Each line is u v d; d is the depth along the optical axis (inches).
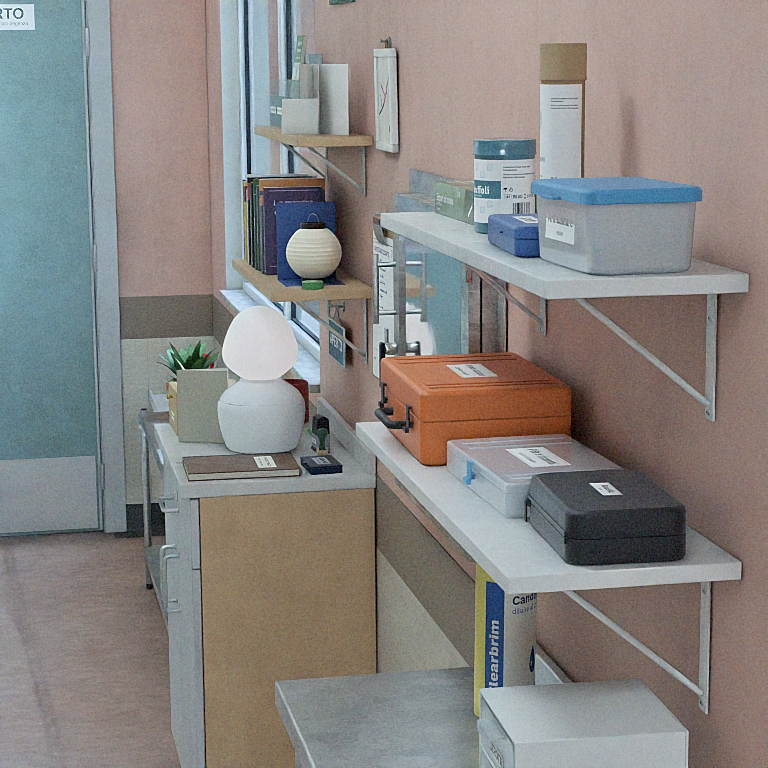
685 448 85.80
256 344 164.92
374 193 154.99
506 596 102.85
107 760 191.31
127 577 258.31
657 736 80.56
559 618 107.04
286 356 165.90
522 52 109.58
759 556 77.77
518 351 113.23
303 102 158.73
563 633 106.38
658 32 86.95
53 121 271.40
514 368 104.66
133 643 229.29
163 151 275.15
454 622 132.68
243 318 166.08
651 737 80.53
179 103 274.45
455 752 100.06
